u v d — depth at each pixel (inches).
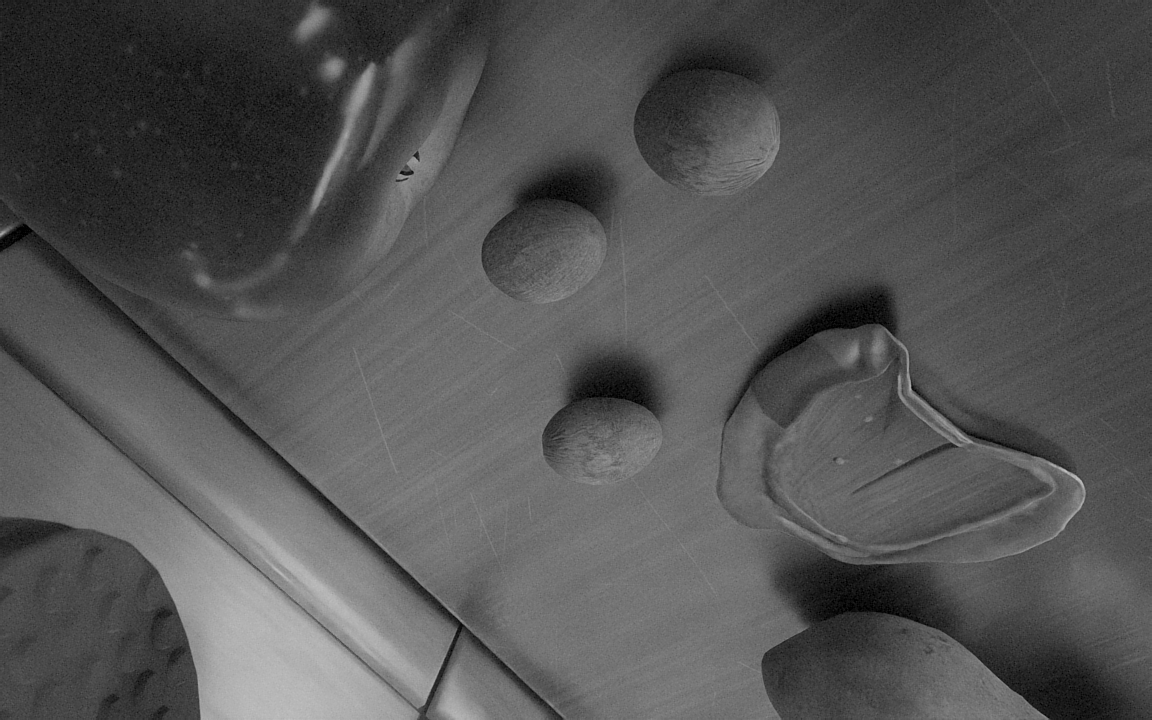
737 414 8.31
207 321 9.25
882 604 9.28
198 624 8.94
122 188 4.95
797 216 7.51
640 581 9.79
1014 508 8.23
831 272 7.69
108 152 4.86
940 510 8.47
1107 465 8.05
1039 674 9.31
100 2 4.63
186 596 8.99
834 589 9.31
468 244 8.24
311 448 9.80
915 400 7.75
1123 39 6.44
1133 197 6.93
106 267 5.48
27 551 2.59
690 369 8.41
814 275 7.73
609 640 10.31
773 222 7.57
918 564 8.96
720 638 9.95
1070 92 6.67
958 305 7.61
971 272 7.45
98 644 2.88
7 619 2.47
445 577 10.34
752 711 10.39
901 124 7.01
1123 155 6.80
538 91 7.44
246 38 4.71
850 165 7.23
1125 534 8.34
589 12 7.06
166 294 5.57
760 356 8.20
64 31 4.68
